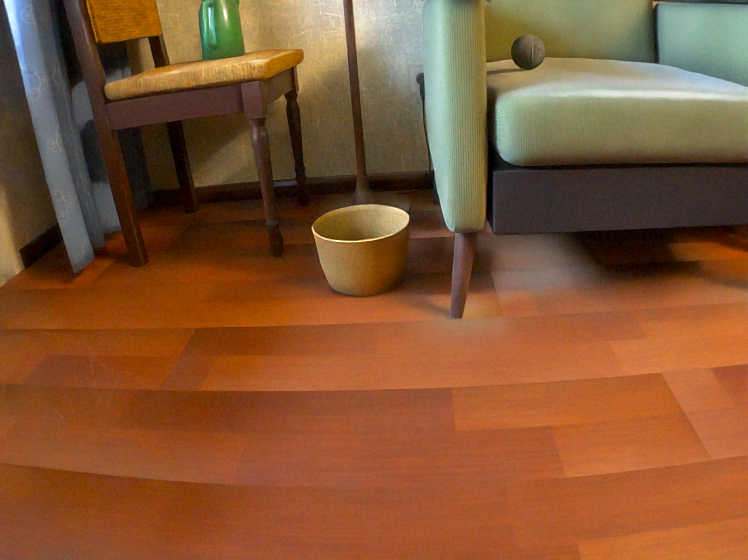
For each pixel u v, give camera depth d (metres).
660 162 0.874
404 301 1.105
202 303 1.154
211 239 1.495
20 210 1.405
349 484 0.678
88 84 1.156
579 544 0.561
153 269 1.338
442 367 0.895
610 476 0.646
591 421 0.744
